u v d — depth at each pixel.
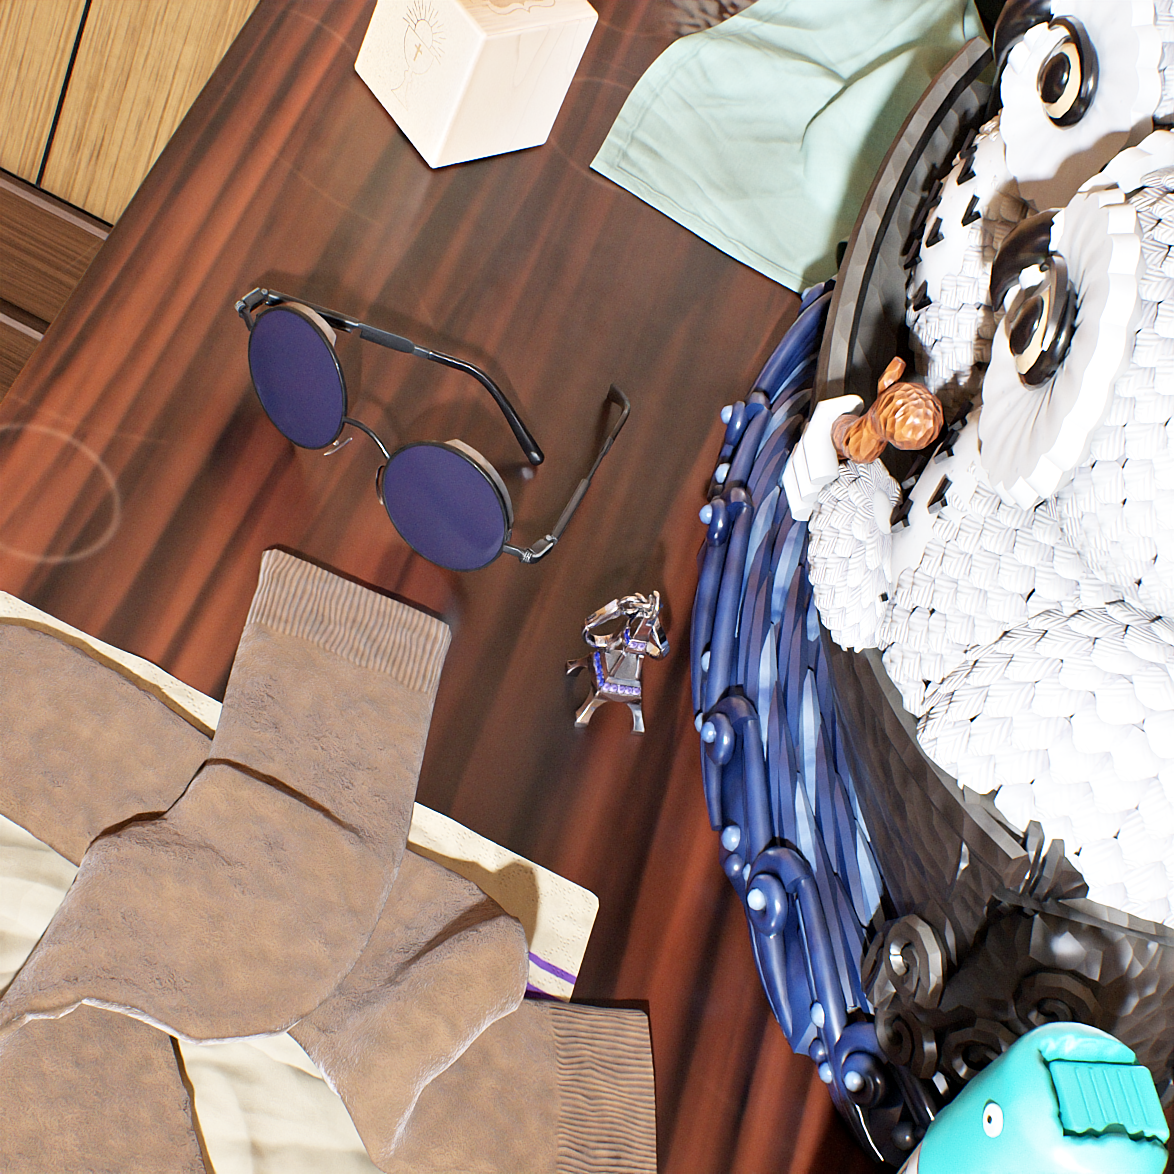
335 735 0.893
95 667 0.873
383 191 1.093
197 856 0.822
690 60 1.227
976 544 0.812
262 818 0.845
